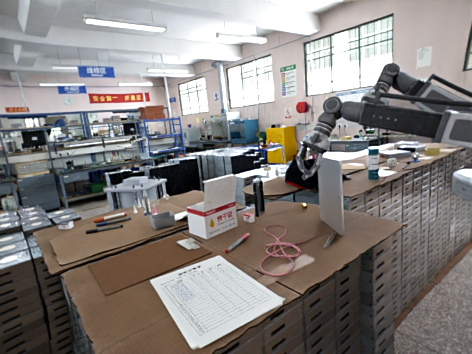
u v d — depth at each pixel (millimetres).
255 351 683
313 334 832
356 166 2011
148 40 6625
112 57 8255
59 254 1002
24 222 1949
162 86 12231
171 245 1001
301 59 6845
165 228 1152
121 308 680
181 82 11222
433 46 4844
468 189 1033
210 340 549
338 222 960
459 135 792
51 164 5709
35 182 5325
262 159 4776
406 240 1897
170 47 6963
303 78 6898
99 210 5338
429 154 2207
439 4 4732
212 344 544
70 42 5689
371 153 1577
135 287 766
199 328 584
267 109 7977
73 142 5748
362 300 1013
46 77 9804
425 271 2179
